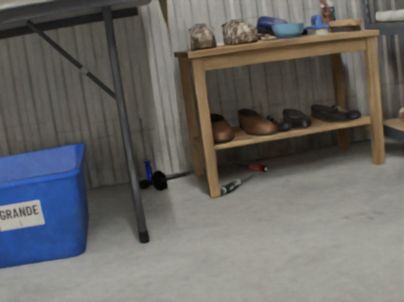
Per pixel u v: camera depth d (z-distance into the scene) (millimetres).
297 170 2016
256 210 1638
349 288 1068
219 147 1841
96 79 1673
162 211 1756
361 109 2306
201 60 1729
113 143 2143
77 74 2050
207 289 1165
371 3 2205
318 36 1770
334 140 2311
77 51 2041
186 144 2184
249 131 1935
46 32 2007
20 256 1422
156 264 1338
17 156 1755
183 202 1822
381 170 1854
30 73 2027
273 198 1729
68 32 2011
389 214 1433
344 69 2255
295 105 2234
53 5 1288
